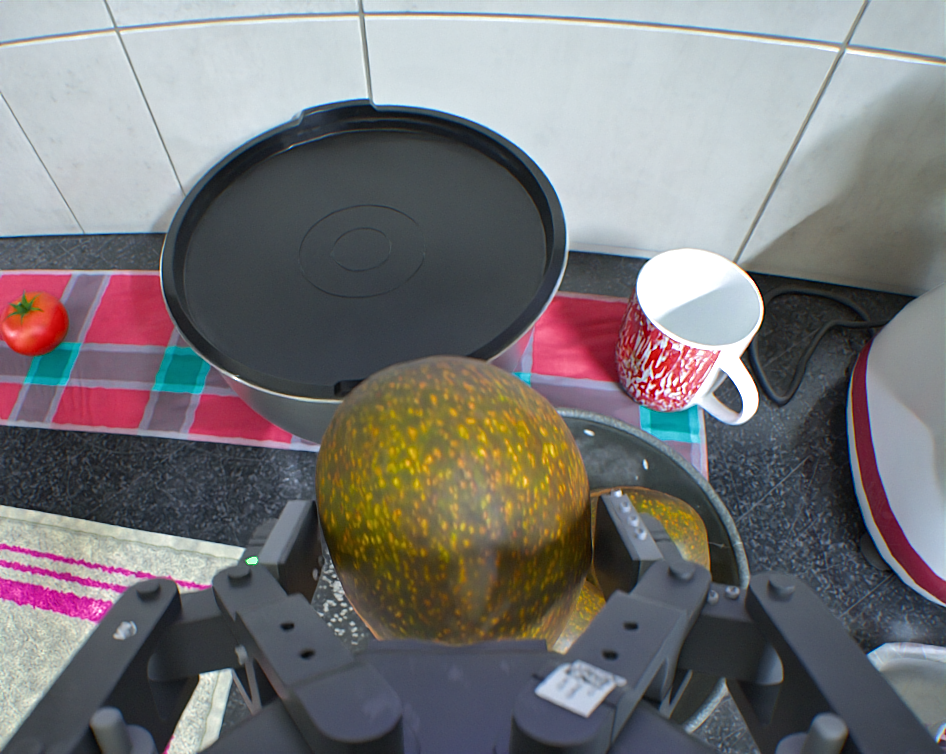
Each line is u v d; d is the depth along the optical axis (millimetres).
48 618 454
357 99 419
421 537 144
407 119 422
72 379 535
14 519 487
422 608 152
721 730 386
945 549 345
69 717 99
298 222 412
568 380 487
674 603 115
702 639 122
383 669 107
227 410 506
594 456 414
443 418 145
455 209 403
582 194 475
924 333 358
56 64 426
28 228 600
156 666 134
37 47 413
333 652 102
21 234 609
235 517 473
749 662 119
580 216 496
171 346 536
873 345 416
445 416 145
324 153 432
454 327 367
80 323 558
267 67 415
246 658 118
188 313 377
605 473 417
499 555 144
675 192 455
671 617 103
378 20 374
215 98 444
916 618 395
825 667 95
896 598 402
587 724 80
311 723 86
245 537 466
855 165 395
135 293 563
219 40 399
